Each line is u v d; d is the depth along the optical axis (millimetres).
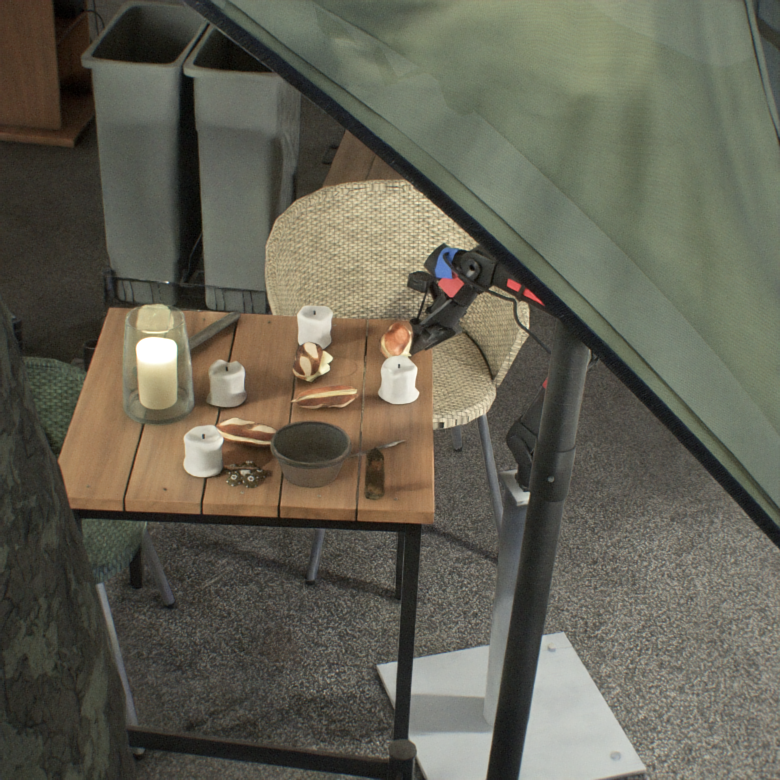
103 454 3048
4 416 1502
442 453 4421
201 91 4413
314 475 2958
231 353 3411
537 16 1797
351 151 4937
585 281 1758
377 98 1749
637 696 3634
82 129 6092
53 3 5816
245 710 3542
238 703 3560
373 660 3698
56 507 1643
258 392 3256
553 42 1795
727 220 1809
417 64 1759
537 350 4913
